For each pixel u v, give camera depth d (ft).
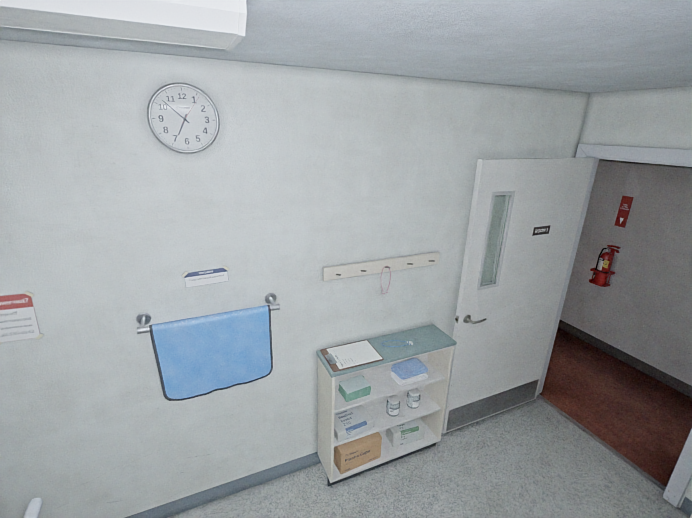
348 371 6.765
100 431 6.048
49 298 5.153
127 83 4.752
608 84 6.648
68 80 4.506
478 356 8.763
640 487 7.935
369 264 7.119
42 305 5.145
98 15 2.191
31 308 5.095
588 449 8.853
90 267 5.240
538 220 8.118
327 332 7.293
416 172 6.967
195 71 5.014
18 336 5.137
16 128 4.450
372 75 6.033
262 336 6.209
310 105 5.780
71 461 6.008
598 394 10.722
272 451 7.677
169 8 2.261
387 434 8.578
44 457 5.812
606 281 12.314
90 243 5.147
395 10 2.757
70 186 4.848
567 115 8.098
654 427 9.568
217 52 4.575
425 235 7.532
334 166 6.260
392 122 6.442
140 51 4.639
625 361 12.237
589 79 6.083
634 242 11.593
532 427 9.467
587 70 5.205
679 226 10.496
